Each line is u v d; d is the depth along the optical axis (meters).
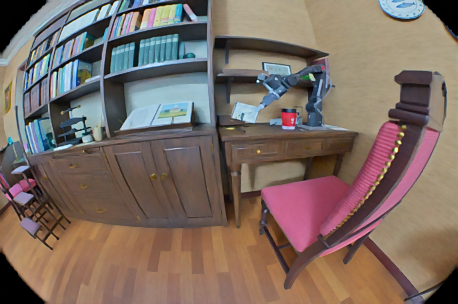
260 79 0.531
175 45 0.501
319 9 0.475
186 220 0.821
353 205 0.186
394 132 0.112
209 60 0.558
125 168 0.614
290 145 0.637
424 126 0.069
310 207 0.468
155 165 0.636
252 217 1.002
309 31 0.709
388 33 0.197
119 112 0.695
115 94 0.623
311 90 0.902
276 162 1.158
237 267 0.571
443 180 0.158
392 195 0.158
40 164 0.442
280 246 0.589
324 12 0.463
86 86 0.477
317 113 0.693
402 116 0.092
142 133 0.595
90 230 0.647
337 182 0.625
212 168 0.692
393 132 0.114
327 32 0.589
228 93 0.843
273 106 0.960
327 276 0.406
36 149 0.443
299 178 1.283
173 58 0.533
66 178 0.547
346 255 0.466
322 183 0.623
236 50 0.751
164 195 0.714
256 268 0.557
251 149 0.613
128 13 0.317
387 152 0.127
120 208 0.708
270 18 0.638
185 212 0.793
